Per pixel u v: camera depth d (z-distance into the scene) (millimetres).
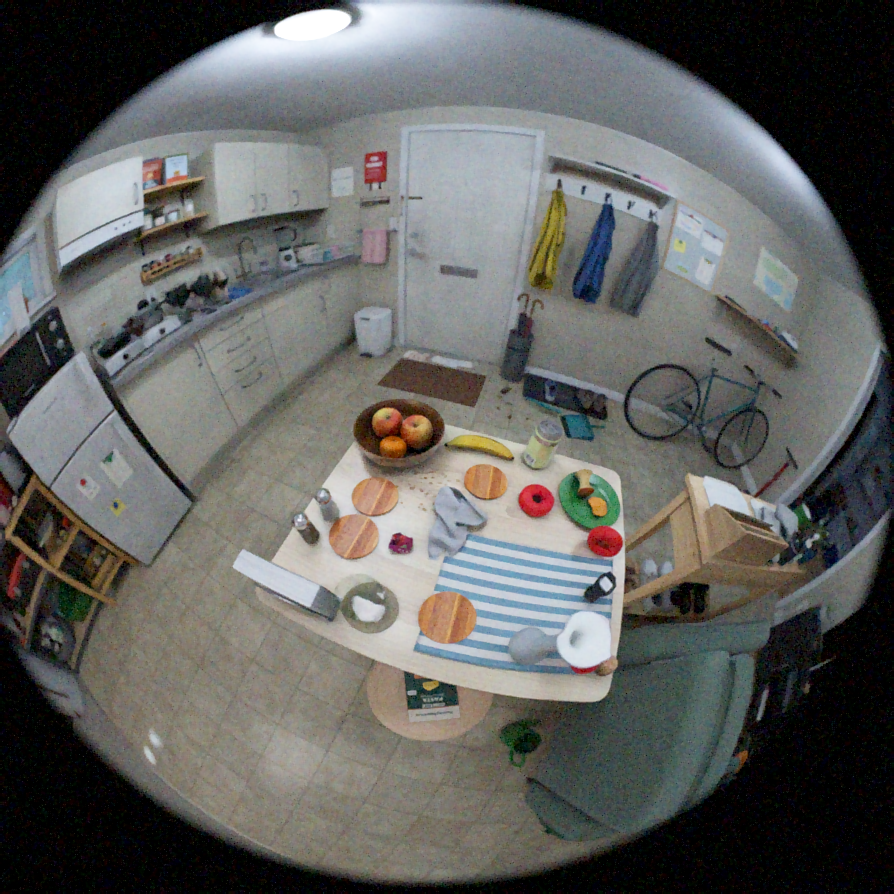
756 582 394
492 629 406
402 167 1346
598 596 398
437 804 355
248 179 930
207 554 1093
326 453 1629
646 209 1009
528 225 1465
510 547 521
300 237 1934
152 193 508
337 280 1944
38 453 308
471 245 1722
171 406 1011
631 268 1296
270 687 707
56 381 363
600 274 1412
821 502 945
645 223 1099
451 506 558
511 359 2097
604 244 1258
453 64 337
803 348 747
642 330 1672
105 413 644
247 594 995
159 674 550
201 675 645
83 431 541
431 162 1282
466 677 345
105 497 676
